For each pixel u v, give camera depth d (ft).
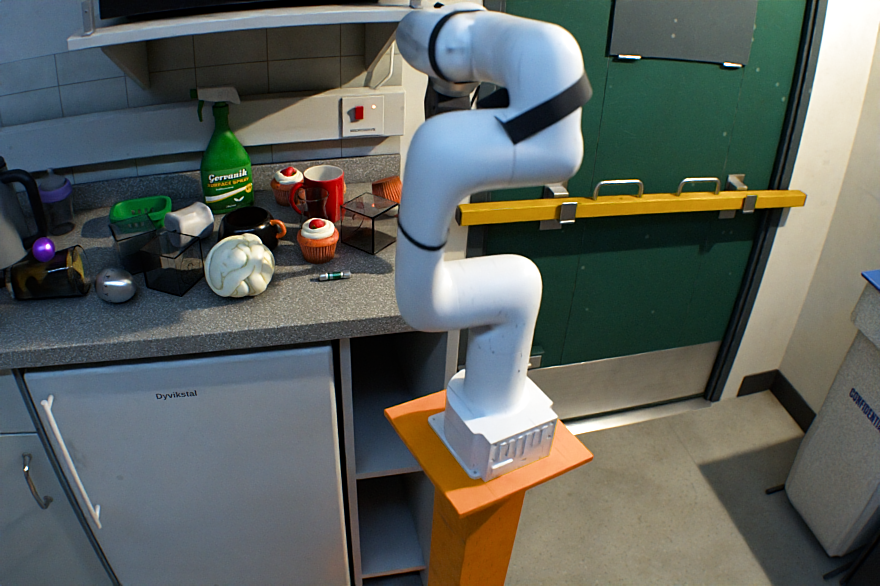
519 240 5.725
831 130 5.714
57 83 4.012
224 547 4.434
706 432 7.036
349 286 3.808
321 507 4.391
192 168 4.612
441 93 2.891
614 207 5.427
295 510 4.355
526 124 2.042
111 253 4.029
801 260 6.563
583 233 5.840
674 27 4.905
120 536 4.173
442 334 3.870
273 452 4.017
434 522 3.568
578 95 2.059
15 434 3.558
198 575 4.566
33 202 3.585
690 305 6.631
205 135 4.360
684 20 4.885
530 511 6.151
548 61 1.993
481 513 3.169
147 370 3.493
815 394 6.794
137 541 4.233
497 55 2.122
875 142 5.540
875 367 4.745
